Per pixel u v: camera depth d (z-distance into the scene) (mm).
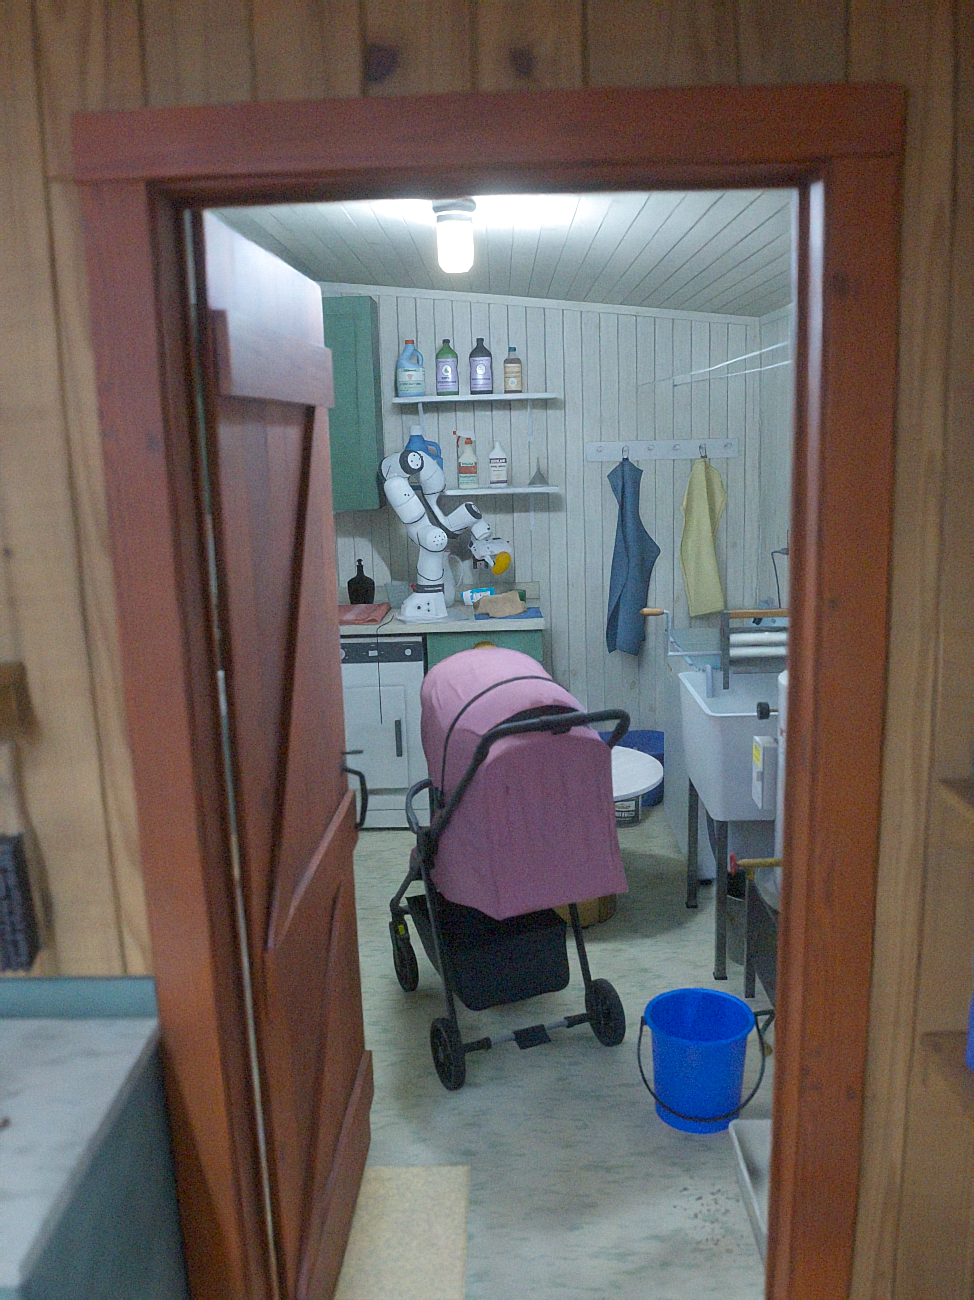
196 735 1469
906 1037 1544
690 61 1295
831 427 1361
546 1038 2932
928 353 1359
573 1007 3259
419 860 3047
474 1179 2505
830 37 1287
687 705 3627
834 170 1301
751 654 3739
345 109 1294
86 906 1520
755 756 3034
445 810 2796
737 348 4926
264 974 1693
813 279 1376
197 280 1476
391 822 4760
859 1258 1619
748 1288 2141
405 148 1302
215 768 1552
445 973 2899
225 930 1576
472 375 4821
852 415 1358
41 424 1390
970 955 1518
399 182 1359
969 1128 1547
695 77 1299
